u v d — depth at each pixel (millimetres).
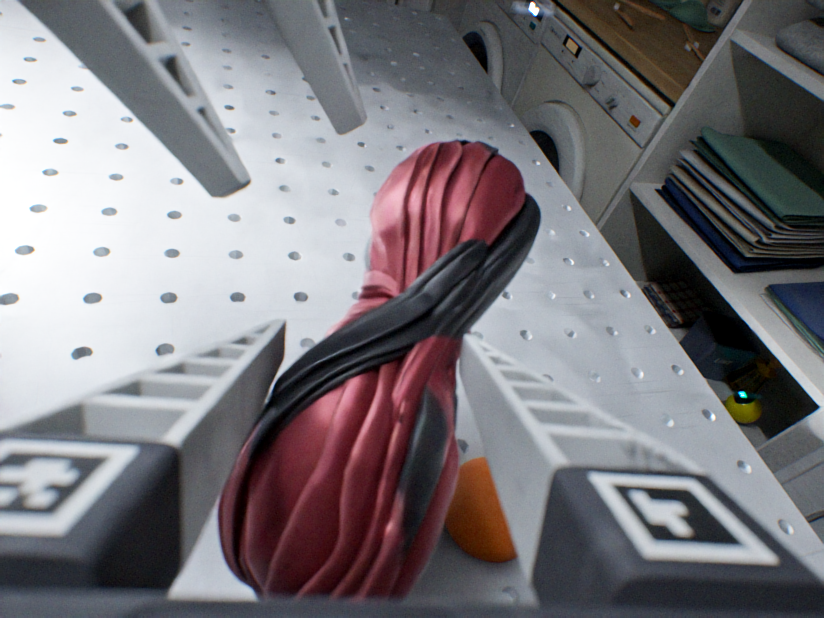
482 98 809
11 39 568
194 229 447
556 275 544
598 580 59
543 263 553
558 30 1483
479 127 736
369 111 679
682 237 1070
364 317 147
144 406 81
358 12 918
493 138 726
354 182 560
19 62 543
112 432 82
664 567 56
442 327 148
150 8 113
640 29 1358
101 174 462
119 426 81
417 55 863
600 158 1354
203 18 733
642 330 520
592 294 540
